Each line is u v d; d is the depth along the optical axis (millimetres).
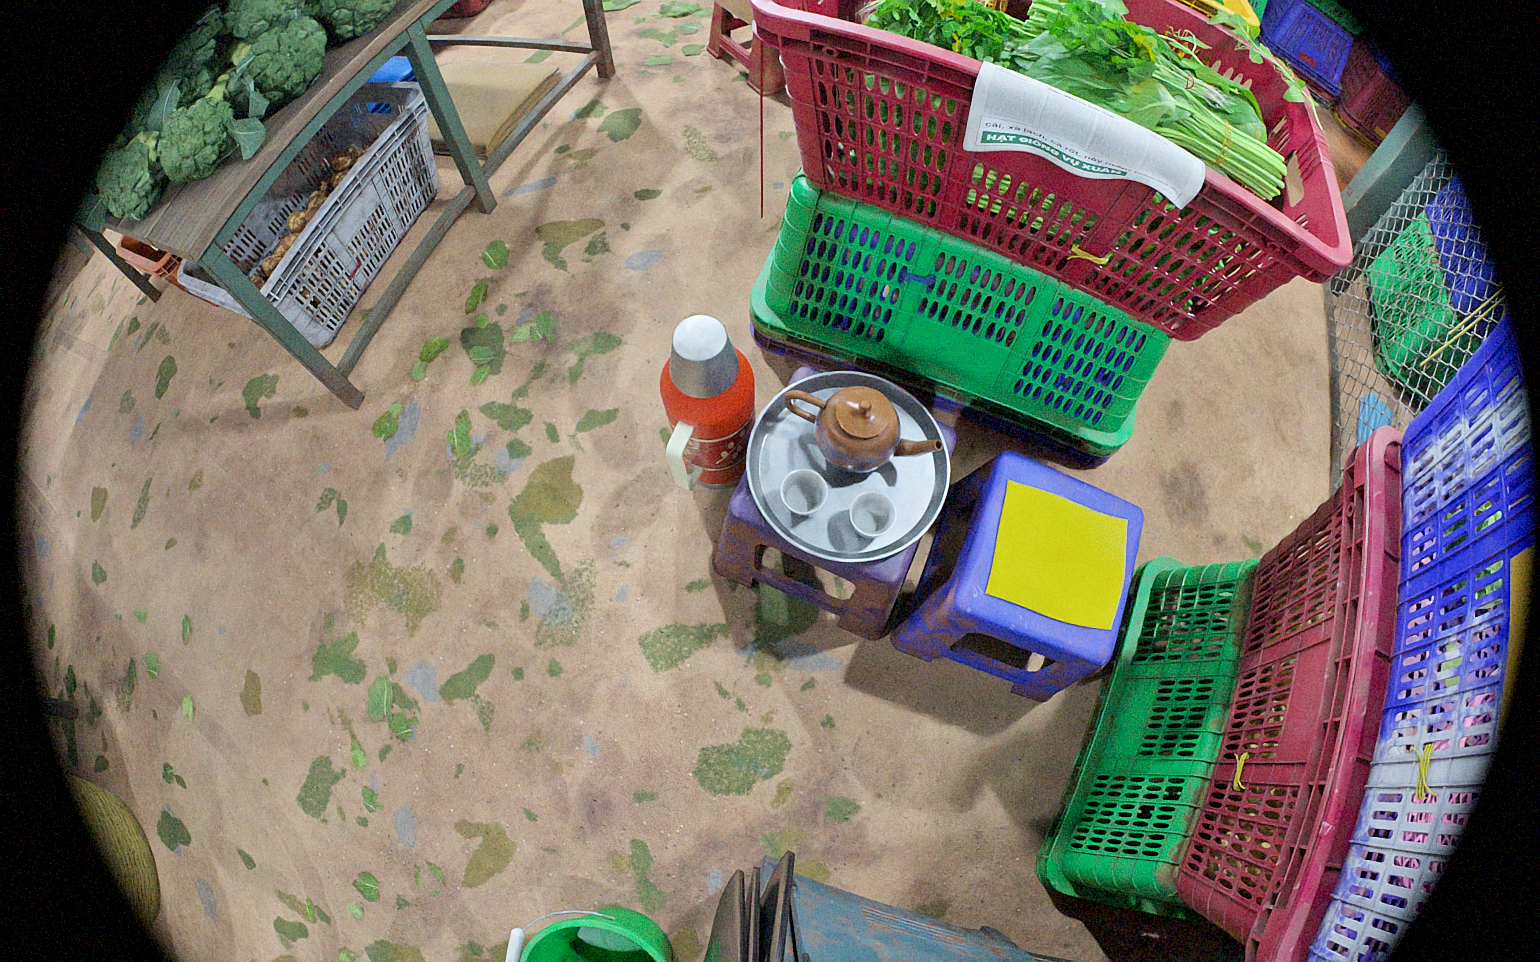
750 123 1419
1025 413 1095
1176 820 716
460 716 1024
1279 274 576
